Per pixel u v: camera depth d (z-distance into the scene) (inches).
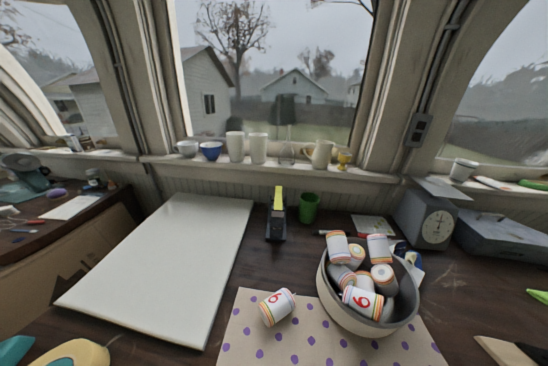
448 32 13.69
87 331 9.97
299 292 14.22
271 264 16.86
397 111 18.64
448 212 16.80
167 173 28.78
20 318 14.62
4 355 8.21
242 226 20.93
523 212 23.18
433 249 17.94
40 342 9.45
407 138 19.11
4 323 14.03
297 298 13.70
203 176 27.98
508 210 23.38
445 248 17.51
